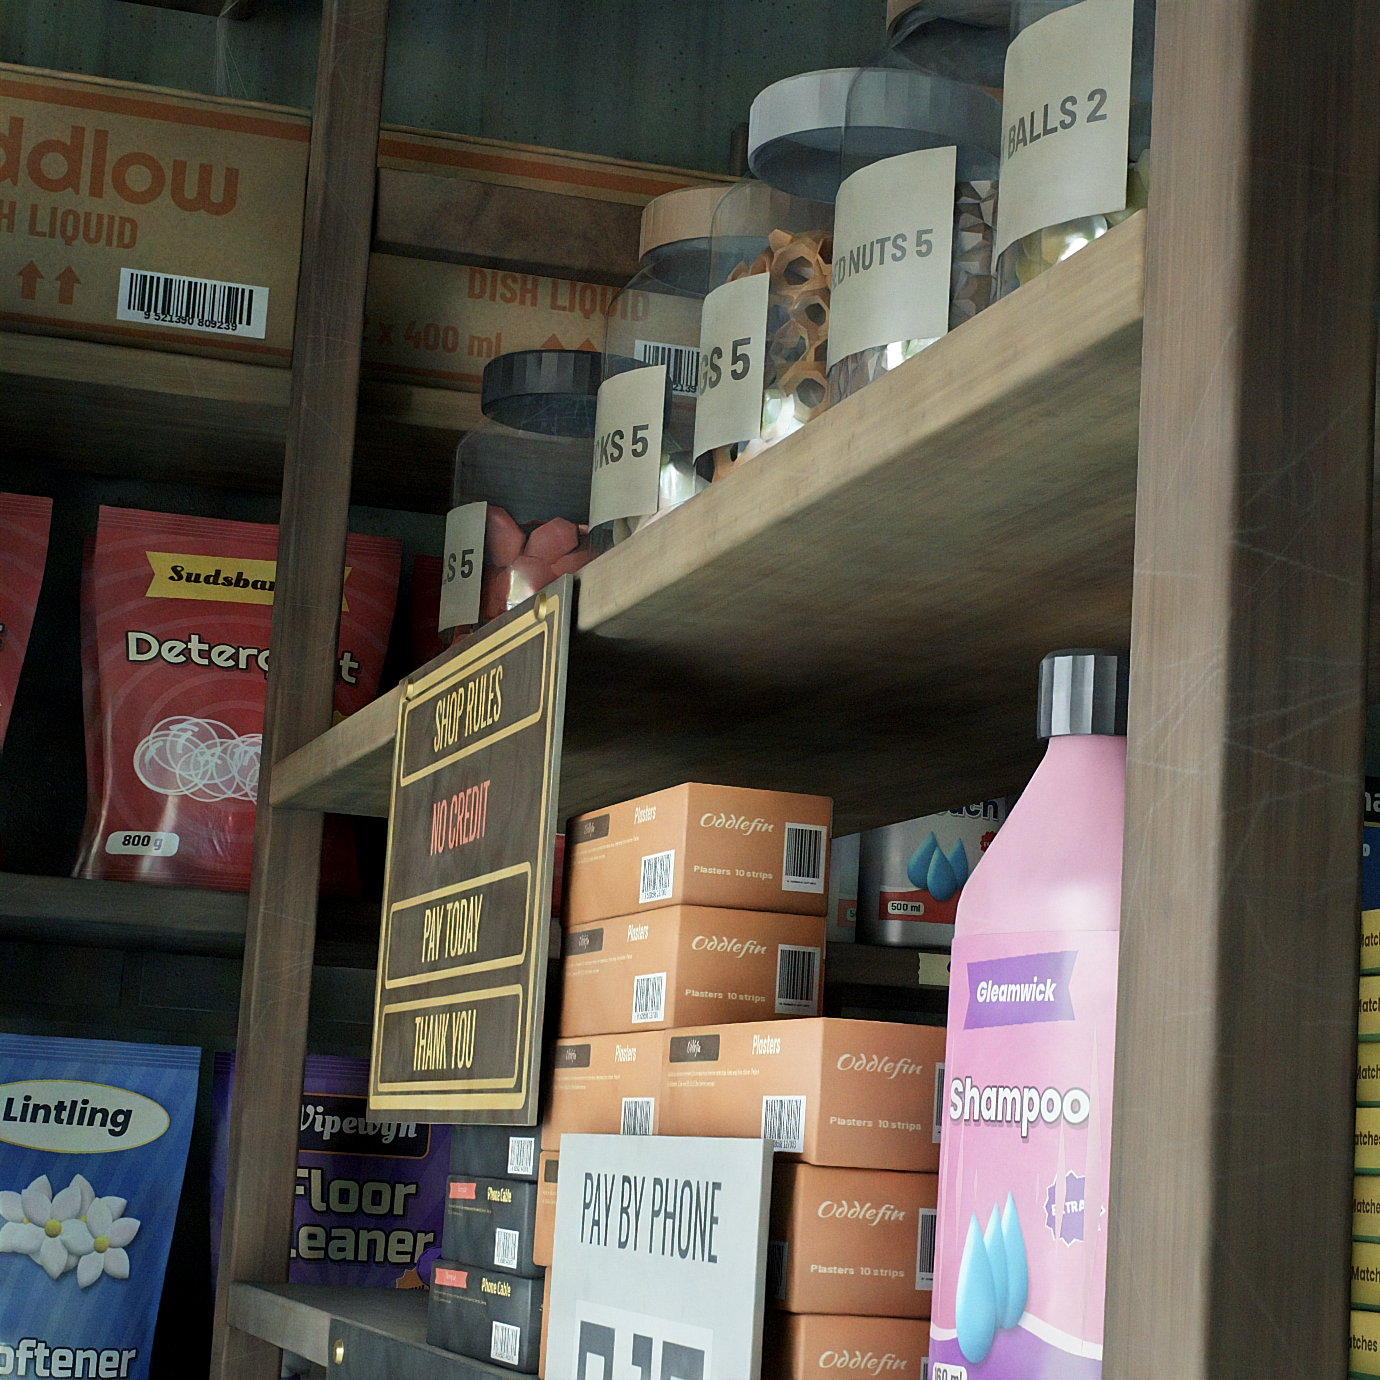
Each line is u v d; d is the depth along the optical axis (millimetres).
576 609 987
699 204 1238
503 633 1059
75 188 1651
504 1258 1013
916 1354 741
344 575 1702
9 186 1640
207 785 1633
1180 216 576
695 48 2026
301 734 1566
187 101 1674
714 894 875
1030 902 699
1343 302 558
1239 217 555
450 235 1629
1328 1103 536
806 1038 750
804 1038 752
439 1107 1080
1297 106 560
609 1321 847
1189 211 573
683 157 2014
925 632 948
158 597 1664
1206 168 567
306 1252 1626
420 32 1970
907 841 1742
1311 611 548
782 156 1170
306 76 1944
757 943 873
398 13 1968
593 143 1997
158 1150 1626
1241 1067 532
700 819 876
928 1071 750
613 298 1733
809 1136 742
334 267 1602
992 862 717
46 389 1642
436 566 1756
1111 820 693
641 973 894
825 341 1078
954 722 1129
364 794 1473
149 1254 1618
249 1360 1519
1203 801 542
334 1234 1631
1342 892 542
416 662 1744
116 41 1911
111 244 1652
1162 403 575
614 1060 906
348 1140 1651
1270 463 549
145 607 1663
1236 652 542
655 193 1748
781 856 883
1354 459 554
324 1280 1625
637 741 1231
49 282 1640
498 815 1039
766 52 2040
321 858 1562
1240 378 550
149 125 1667
